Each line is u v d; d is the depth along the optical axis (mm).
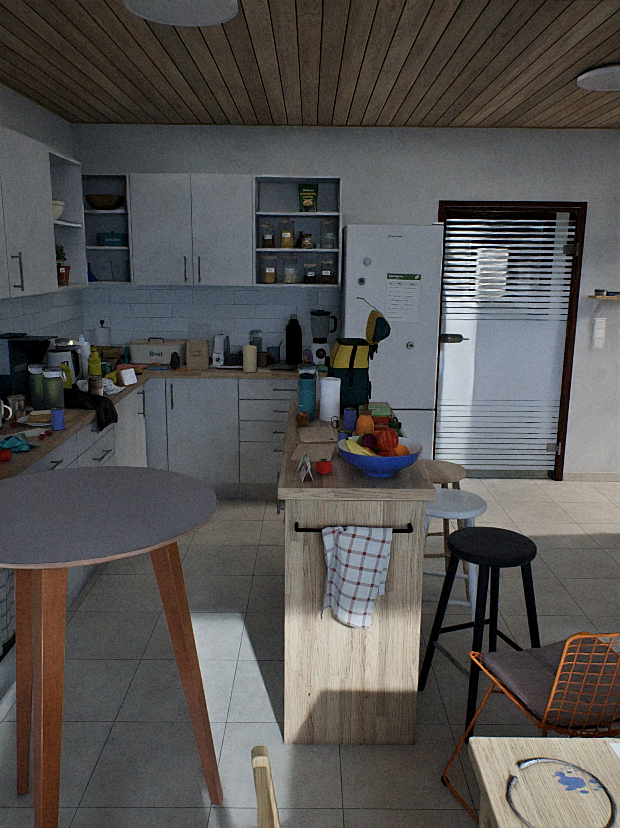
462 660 2924
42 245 3445
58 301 4593
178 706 2605
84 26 2829
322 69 3418
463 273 5041
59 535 1591
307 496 2219
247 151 4852
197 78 3612
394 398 4556
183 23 2651
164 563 1903
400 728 2394
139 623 3195
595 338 5119
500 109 4270
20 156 3178
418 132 4828
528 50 3086
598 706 1894
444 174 4886
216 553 3964
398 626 2315
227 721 2523
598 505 4820
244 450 4700
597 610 3360
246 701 2638
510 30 2823
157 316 5088
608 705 1891
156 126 4817
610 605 3411
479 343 5147
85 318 5090
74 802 2144
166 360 4839
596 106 4173
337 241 4949
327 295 5058
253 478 4741
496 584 2664
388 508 2228
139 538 1578
